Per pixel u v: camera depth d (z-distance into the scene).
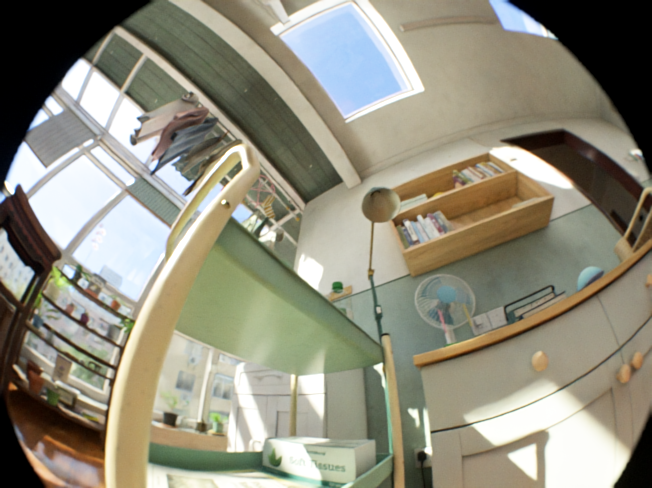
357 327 0.344
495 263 0.741
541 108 0.633
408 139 1.538
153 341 0.064
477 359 0.307
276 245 2.929
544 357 0.198
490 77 0.677
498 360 0.278
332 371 0.471
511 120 0.987
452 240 0.771
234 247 0.155
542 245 0.593
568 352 0.179
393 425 0.327
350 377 0.753
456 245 0.794
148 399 0.053
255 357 0.380
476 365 0.303
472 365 0.308
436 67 0.811
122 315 0.932
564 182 0.536
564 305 0.210
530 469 0.126
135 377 0.051
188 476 0.133
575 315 0.190
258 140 1.664
